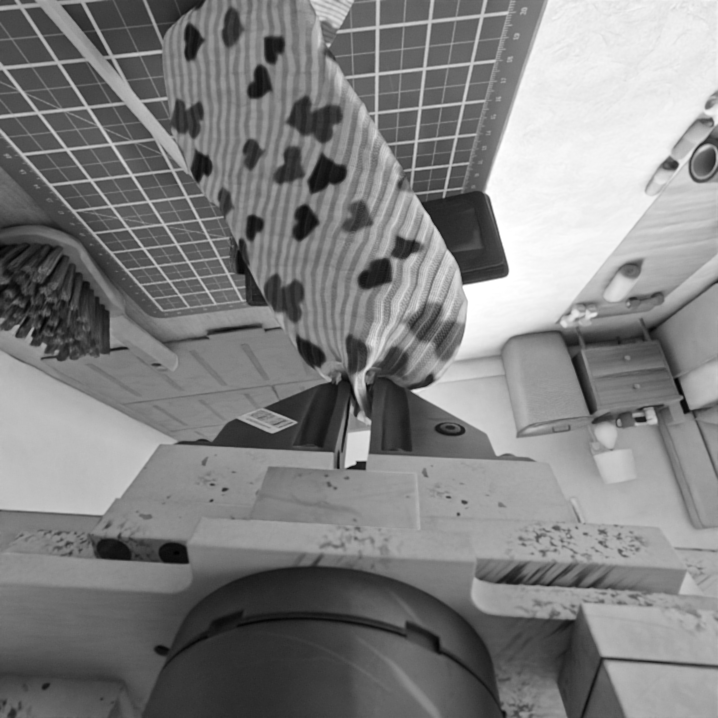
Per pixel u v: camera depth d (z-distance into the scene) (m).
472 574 0.074
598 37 1.227
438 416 0.142
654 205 1.950
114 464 0.717
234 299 0.464
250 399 0.762
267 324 0.532
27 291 0.318
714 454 3.083
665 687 0.063
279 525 0.079
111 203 0.322
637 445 3.246
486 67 0.263
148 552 0.091
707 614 0.073
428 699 0.061
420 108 0.283
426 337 0.162
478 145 0.317
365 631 0.066
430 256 0.168
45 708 0.086
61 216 0.327
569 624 0.077
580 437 3.272
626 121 1.509
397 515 0.081
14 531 0.104
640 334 3.452
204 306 0.469
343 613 0.067
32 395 0.552
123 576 0.082
